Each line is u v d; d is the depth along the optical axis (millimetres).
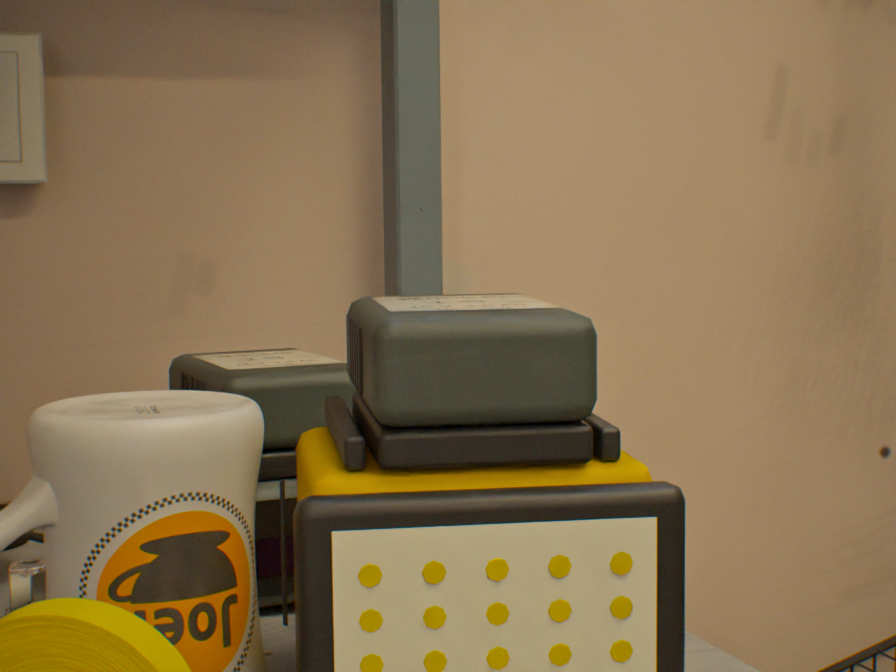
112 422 510
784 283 1068
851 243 1085
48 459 519
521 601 482
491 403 487
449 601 478
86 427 510
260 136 924
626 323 1026
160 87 899
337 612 473
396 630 476
